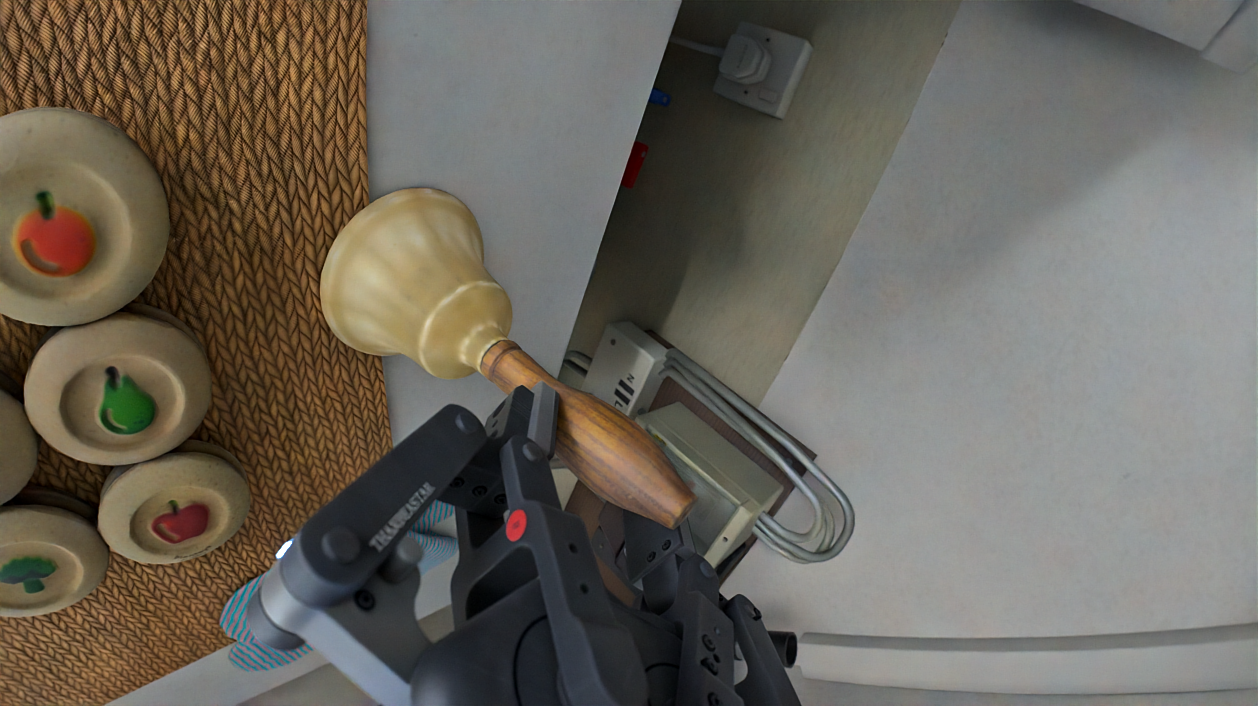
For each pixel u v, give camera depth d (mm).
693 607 115
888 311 471
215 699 278
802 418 542
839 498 460
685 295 625
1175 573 300
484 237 249
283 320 192
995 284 401
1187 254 290
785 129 517
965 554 430
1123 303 329
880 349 479
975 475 423
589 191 282
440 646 69
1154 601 310
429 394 281
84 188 106
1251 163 248
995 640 403
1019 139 372
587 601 88
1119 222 325
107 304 124
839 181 486
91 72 103
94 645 186
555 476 817
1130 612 324
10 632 148
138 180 116
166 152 130
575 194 276
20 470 122
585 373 679
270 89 144
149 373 145
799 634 557
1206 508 285
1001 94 376
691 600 119
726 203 575
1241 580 261
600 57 234
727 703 87
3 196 91
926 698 420
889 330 472
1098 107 323
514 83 212
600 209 296
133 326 136
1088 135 332
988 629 413
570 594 86
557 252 292
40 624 159
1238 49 185
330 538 64
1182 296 296
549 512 101
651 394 622
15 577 128
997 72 375
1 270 97
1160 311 309
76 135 99
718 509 515
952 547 439
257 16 128
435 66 183
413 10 165
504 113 217
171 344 147
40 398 119
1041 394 380
